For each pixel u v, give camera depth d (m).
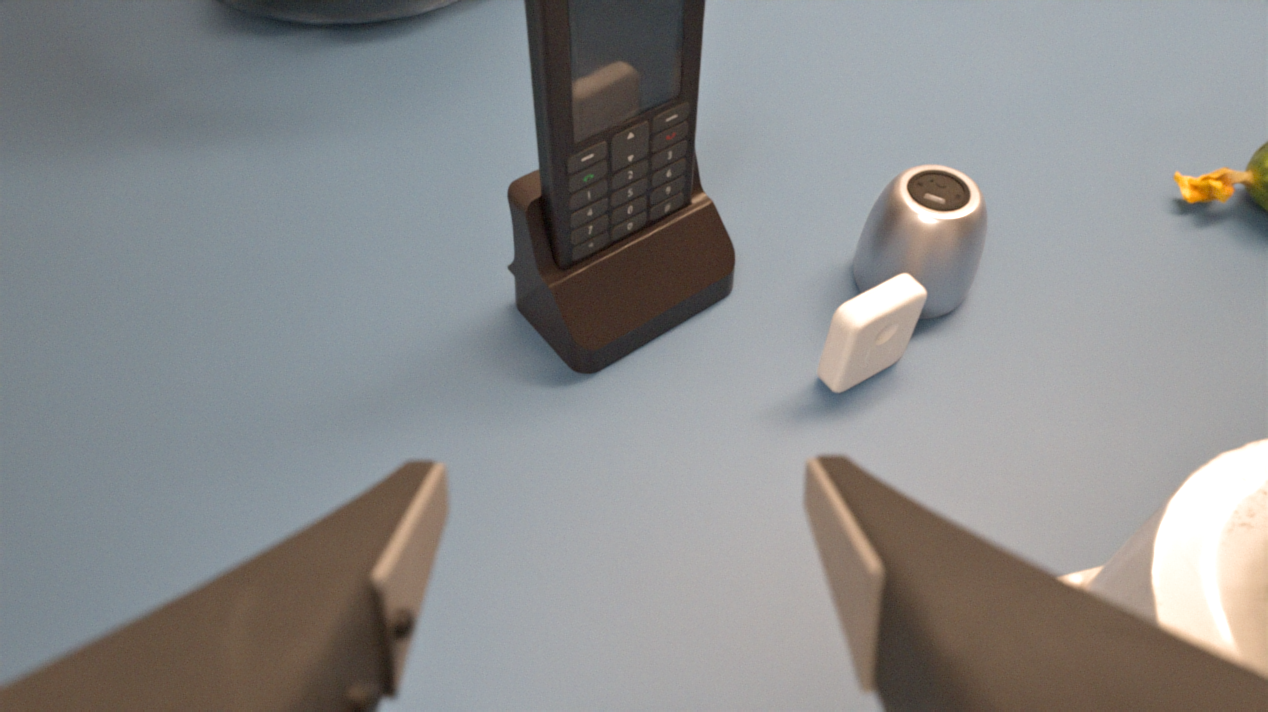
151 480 0.330
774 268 0.399
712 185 0.432
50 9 0.517
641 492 0.329
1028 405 0.356
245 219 0.414
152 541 0.315
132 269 0.394
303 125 0.456
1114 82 0.487
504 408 0.351
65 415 0.347
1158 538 0.237
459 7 0.524
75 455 0.336
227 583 0.080
